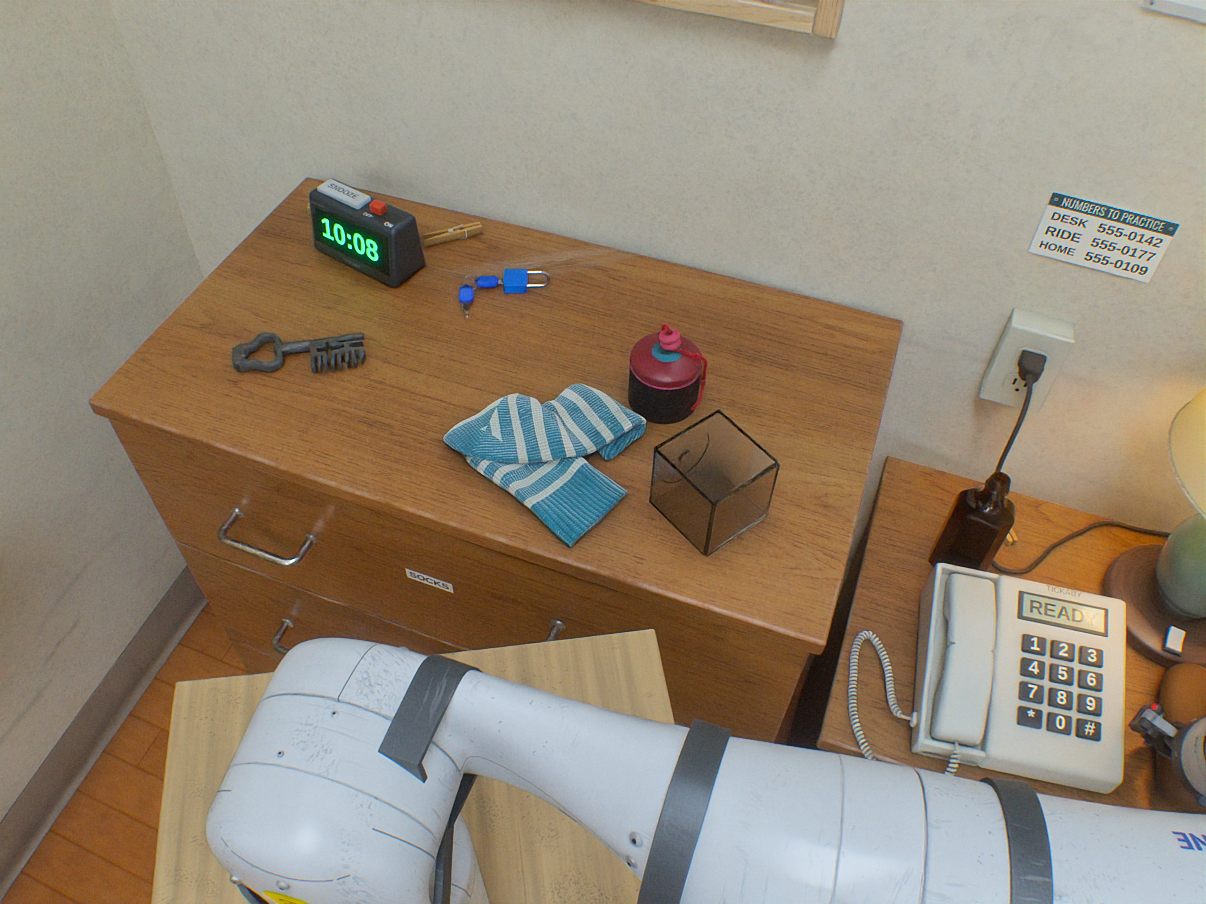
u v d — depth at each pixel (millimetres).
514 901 625
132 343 1394
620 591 858
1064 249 944
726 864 331
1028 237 953
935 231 989
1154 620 986
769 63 923
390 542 950
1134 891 309
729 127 990
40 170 1137
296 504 966
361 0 1033
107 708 1560
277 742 356
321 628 1183
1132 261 923
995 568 1056
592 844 651
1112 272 941
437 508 879
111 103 1215
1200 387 999
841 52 888
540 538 859
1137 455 1097
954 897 314
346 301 1066
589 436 914
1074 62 812
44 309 1211
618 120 1033
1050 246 947
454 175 1172
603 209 1129
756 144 993
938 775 359
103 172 1240
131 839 1462
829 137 957
